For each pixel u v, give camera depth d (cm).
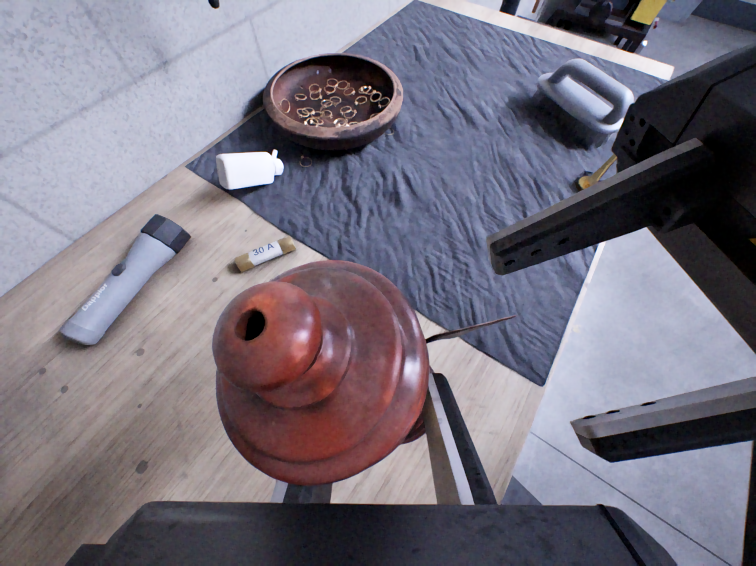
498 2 119.3
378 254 38.1
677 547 94.9
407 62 57.9
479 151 46.8
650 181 7.9
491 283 36.4
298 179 43.7
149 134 39.8
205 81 42.2
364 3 59.6
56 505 26.2
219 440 28.7
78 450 28.2
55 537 25.2
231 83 45.6
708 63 8.1
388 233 39.6
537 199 42.6
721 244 8.6
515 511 5.1
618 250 145.9
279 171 42.9
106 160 37.3
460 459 7.4
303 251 38.4
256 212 41.0
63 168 34.2
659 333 127.1
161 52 36.1
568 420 111.5
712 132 7.4
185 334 33.3
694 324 129.0
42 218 35.0
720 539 95.9
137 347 32.6
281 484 6.8
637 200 8.3
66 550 24.9
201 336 33.3
